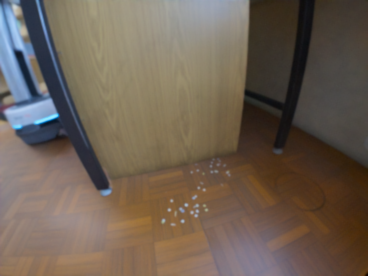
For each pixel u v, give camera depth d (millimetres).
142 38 321
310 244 249
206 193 421
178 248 295
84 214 383
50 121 794
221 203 385
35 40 223
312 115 596
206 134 492
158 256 282
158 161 505
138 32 312
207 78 401
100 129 406
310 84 574
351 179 363
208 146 519
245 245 281
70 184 493
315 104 571
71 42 289
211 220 346
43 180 517
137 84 371
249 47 924
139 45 327
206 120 466
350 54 379
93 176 405
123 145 447
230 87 428
